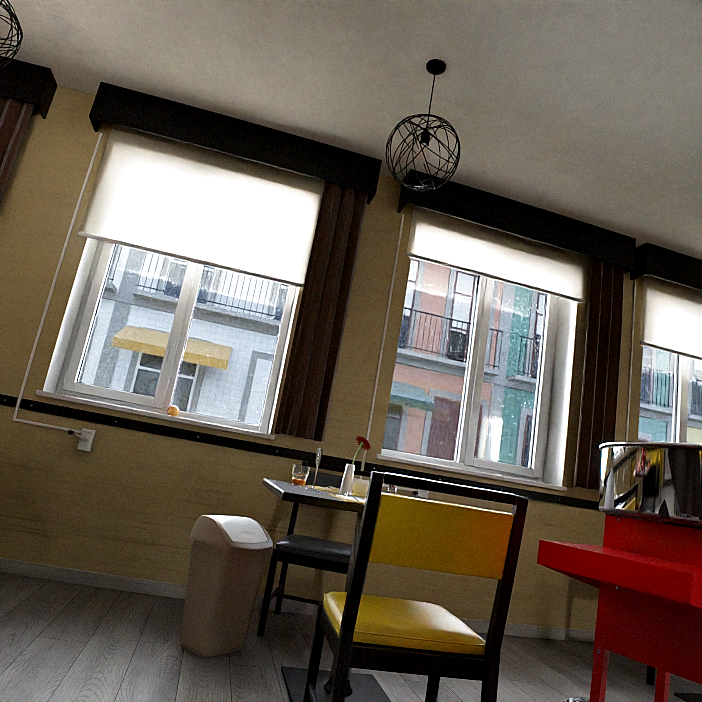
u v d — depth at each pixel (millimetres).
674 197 3328
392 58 2628
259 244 3369
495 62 2536
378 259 3574
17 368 2940
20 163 3132
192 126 3252
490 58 2517
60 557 2829
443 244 3679
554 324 4051
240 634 2287
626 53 2334
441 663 1388
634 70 2418
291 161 3367
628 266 3856
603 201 3527
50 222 3116
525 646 3124
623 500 1222
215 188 3364
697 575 909
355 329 3451
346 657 1335
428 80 2735
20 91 3039
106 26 2705
